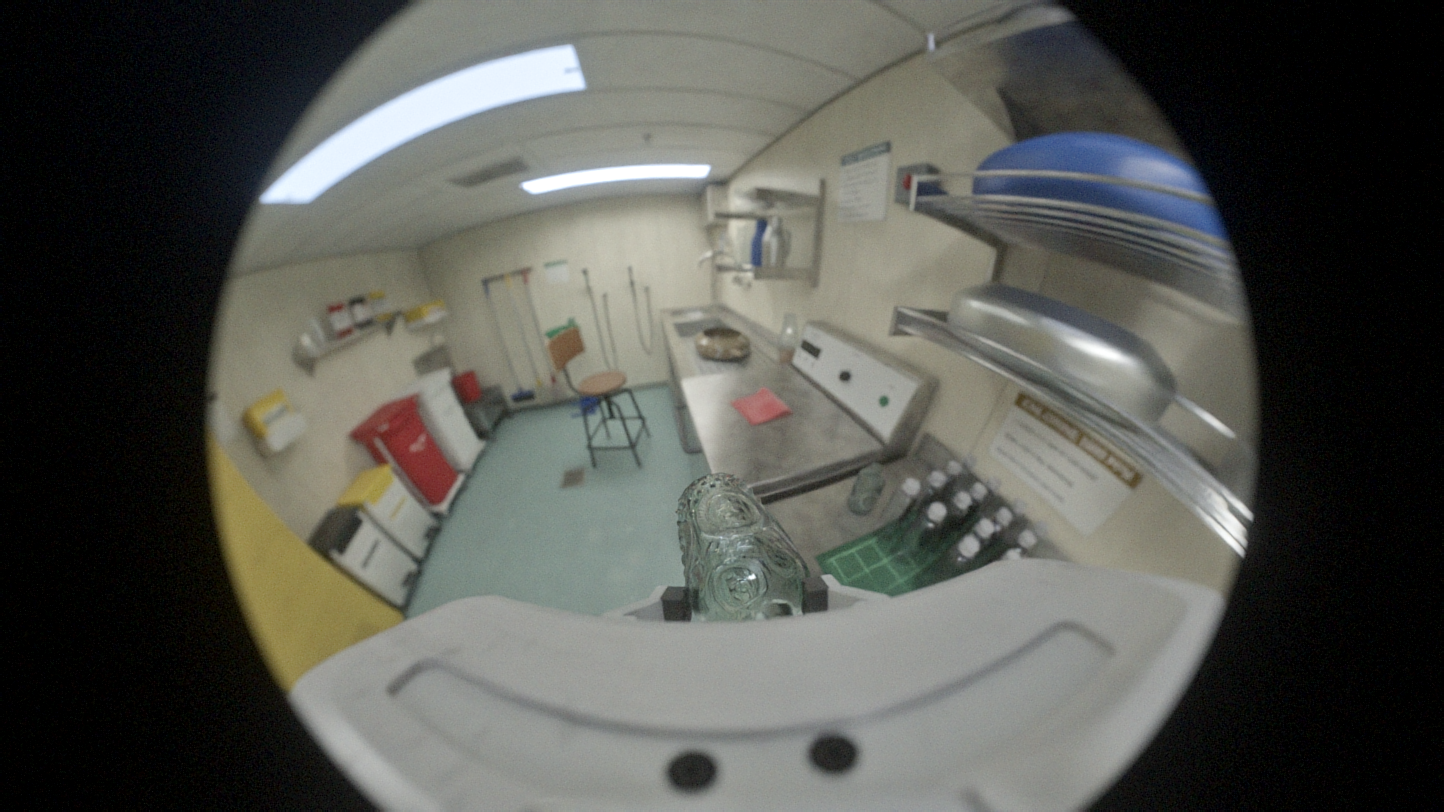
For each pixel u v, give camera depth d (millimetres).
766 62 409
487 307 1919
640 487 1757
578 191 1487
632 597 1127
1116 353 112
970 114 258
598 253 2068
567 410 2620
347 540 521
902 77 329
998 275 375
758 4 203
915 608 52
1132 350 101
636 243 2132
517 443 2127
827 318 1014
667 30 272
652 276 2351
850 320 887
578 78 380
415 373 1453
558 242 1884
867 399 741
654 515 1566
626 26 237
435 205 806
